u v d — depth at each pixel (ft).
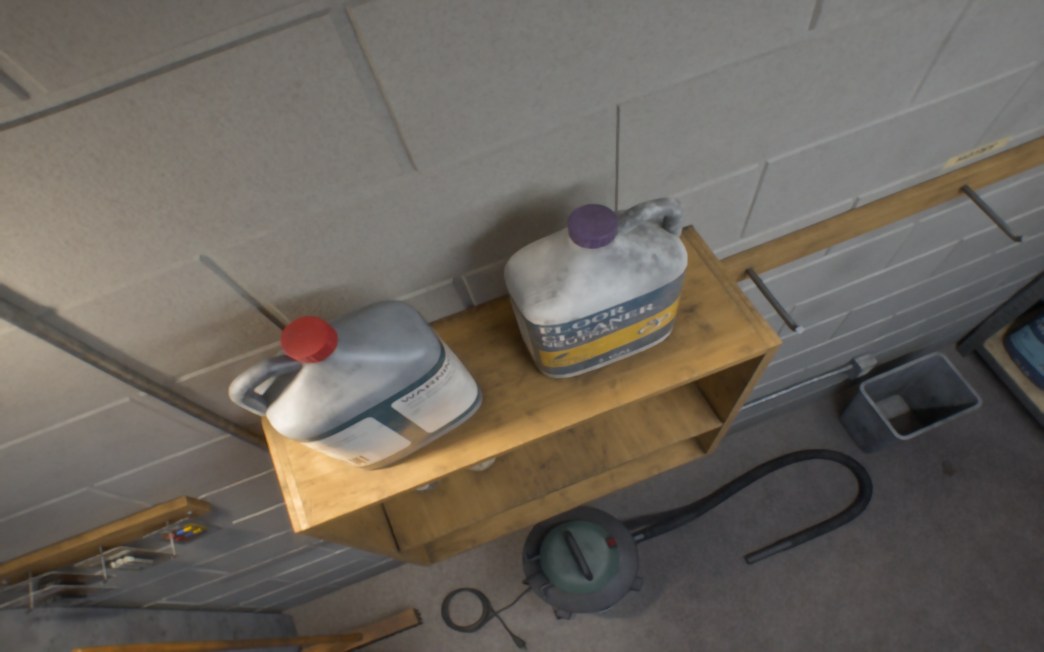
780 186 3.031
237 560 5.221
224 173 1.810
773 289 4.188
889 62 2.474
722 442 8.215
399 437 2.445
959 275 5.575
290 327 1.960
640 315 2.393
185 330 2.364
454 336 2.897
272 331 2.569
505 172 2.233
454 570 7.877
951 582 7.201
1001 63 2.780
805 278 4.224
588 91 2.042
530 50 1.821
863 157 3.075
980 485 7.629
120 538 3.734
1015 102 3.144
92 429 2.720
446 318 2.943
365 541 3.190
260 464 3.678
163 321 2.274
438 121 1.926
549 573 6.439
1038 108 3.294
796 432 8.170
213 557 4.955
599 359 2.643
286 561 5.796
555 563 6.406
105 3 1.312
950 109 2.969
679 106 2.267
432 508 3.753
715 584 7.491
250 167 1.825
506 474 3.793
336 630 7.710
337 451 2.318
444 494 3.781
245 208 1.952
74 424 2.636
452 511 3.732
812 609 7.253
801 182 3.071
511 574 7.785
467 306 2.972
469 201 2.298
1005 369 7.761
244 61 1.539
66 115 1.486
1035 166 3.809
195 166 1.753
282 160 1.844
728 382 3.377
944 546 7.378
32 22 1.300
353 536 3.051
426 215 2.281
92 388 2.463
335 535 2.837
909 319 6.290
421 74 1.759
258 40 1.505
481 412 2.721
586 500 4.437
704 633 7.273
